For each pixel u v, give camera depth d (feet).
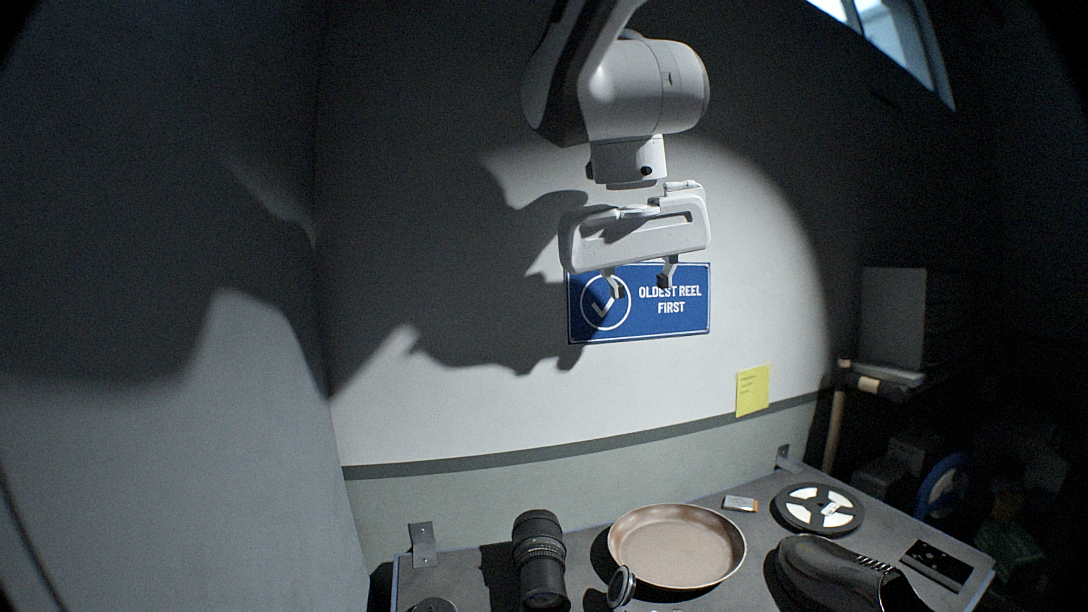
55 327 0.261
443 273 1.726
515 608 1.418
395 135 1.589
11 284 0.186
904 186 2.579
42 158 0.208
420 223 1.672
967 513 1.585
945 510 1.548
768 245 2.165
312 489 1.219
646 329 2.000
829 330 2.415
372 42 1.488
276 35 0.870
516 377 1.868
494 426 1.872
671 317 2.030
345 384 1.673
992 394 3.082
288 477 1.026
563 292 1.874
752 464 2.359
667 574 1.536
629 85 0.952
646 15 1.793
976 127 3.259
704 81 0.977
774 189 2.136
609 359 1.977
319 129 1.496
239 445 0.759
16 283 0.194
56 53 0.175
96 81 0.267
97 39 0.238
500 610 1.406
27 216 0.201
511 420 1.889
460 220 1.714
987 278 2.257
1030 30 1.875
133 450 0.395
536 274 1.831
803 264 2.267
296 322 1.263
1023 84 2.533
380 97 1.545
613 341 1.970
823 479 2.112
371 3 1.448
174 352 0.544
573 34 0.742
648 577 1.533
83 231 0.307
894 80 2.474
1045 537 0.952
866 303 2.306
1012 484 1.536
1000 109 3.188
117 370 0.383
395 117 1.577
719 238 2.062
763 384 2.277
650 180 1.412
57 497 0.223
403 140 1.602
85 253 0.315
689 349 2.095
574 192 1.826
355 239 1.609
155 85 0.407
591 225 1.478
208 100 0.594
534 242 1.809
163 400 0.495
